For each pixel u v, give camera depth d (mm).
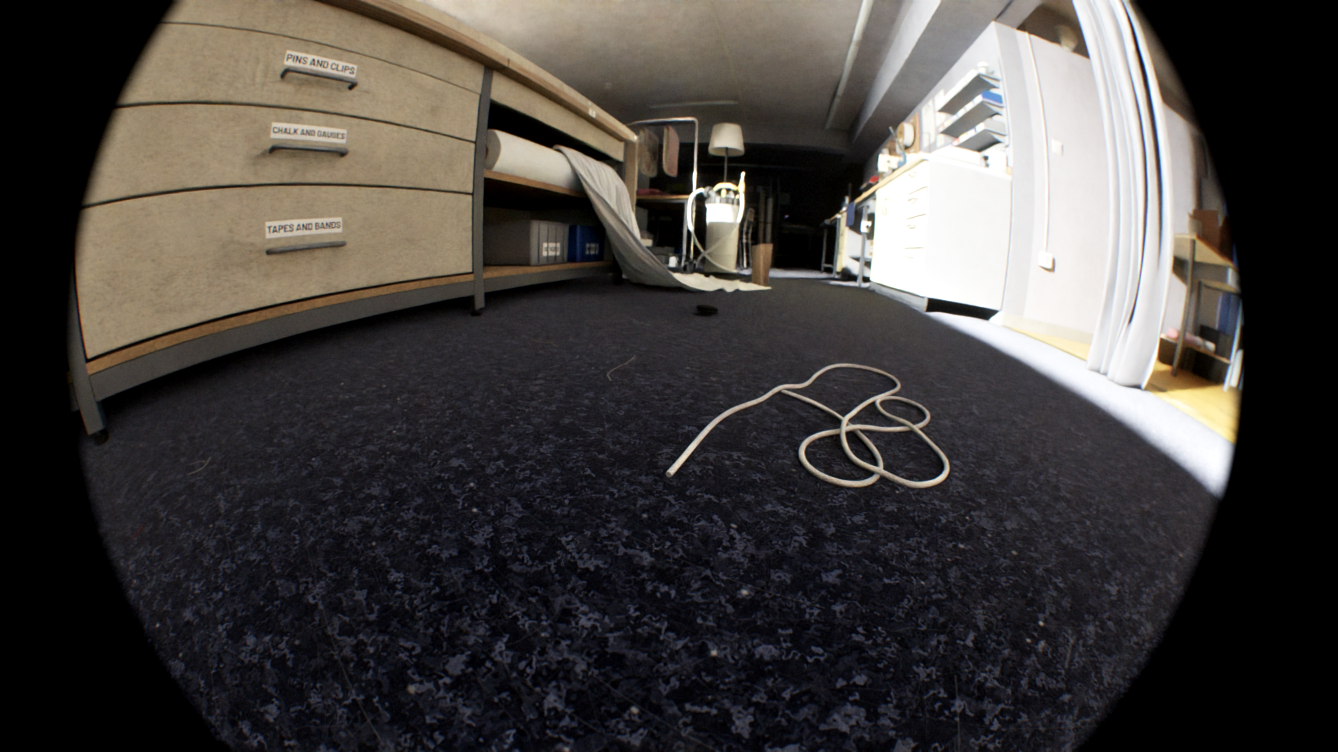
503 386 487
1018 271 1358
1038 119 1040
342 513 200
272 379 404
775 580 194
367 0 342
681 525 249
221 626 61
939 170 1425
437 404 412
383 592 148
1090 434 294
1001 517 205
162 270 182
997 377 587
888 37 1914
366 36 412
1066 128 951
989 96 1170
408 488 250
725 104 4104
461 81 701
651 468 322
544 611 166
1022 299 1380
